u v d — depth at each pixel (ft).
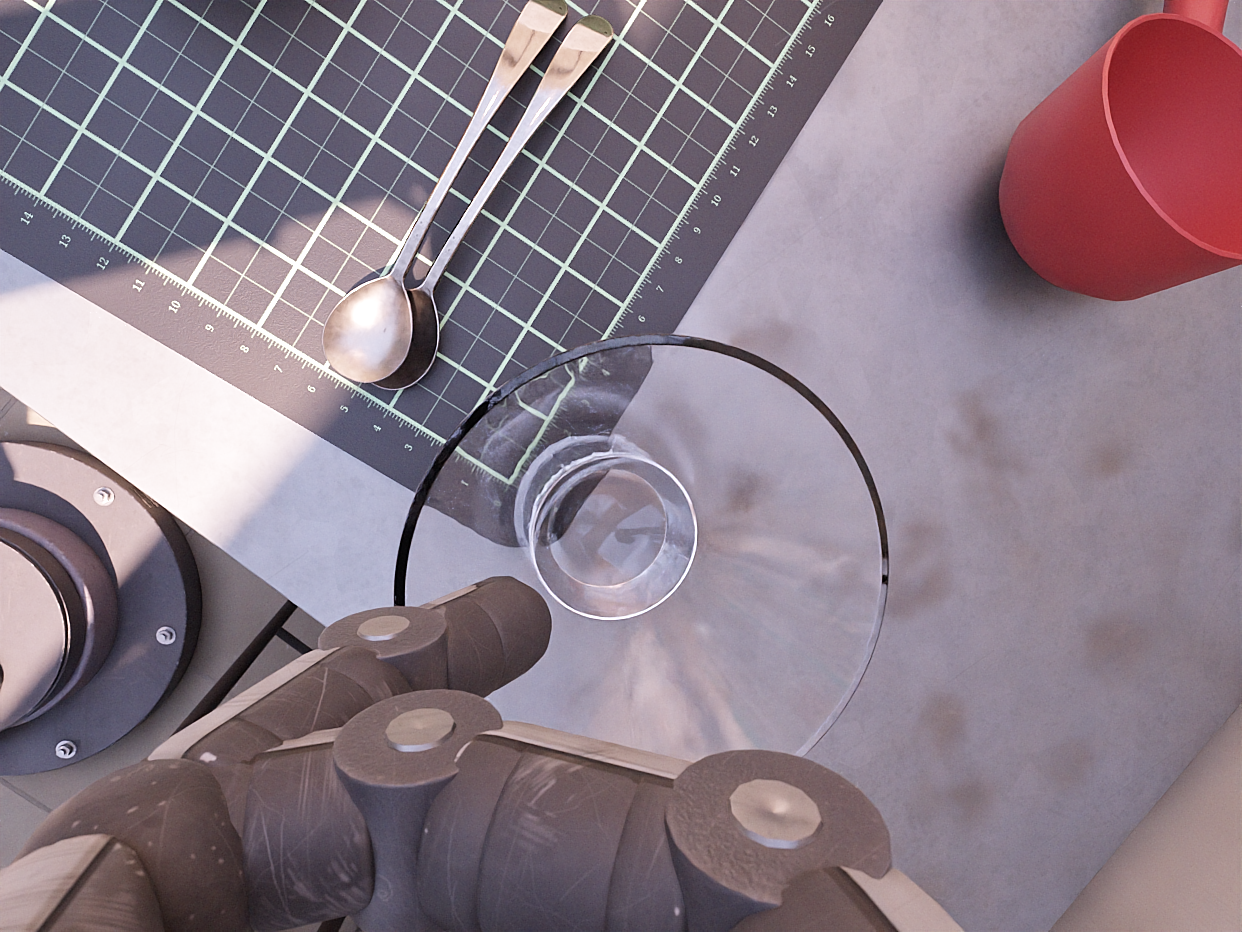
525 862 0.175
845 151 0.814
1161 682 0.935
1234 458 0.916
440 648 0.282
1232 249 0.726
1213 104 0.755
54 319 0.728
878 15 0.804
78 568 2.931
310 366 0.754
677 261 0.792
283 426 0.766
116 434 0.745
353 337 0.735
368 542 0.789
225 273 0.735
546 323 0.781
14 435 3.134
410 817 0.190
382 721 0.218
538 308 0.778
